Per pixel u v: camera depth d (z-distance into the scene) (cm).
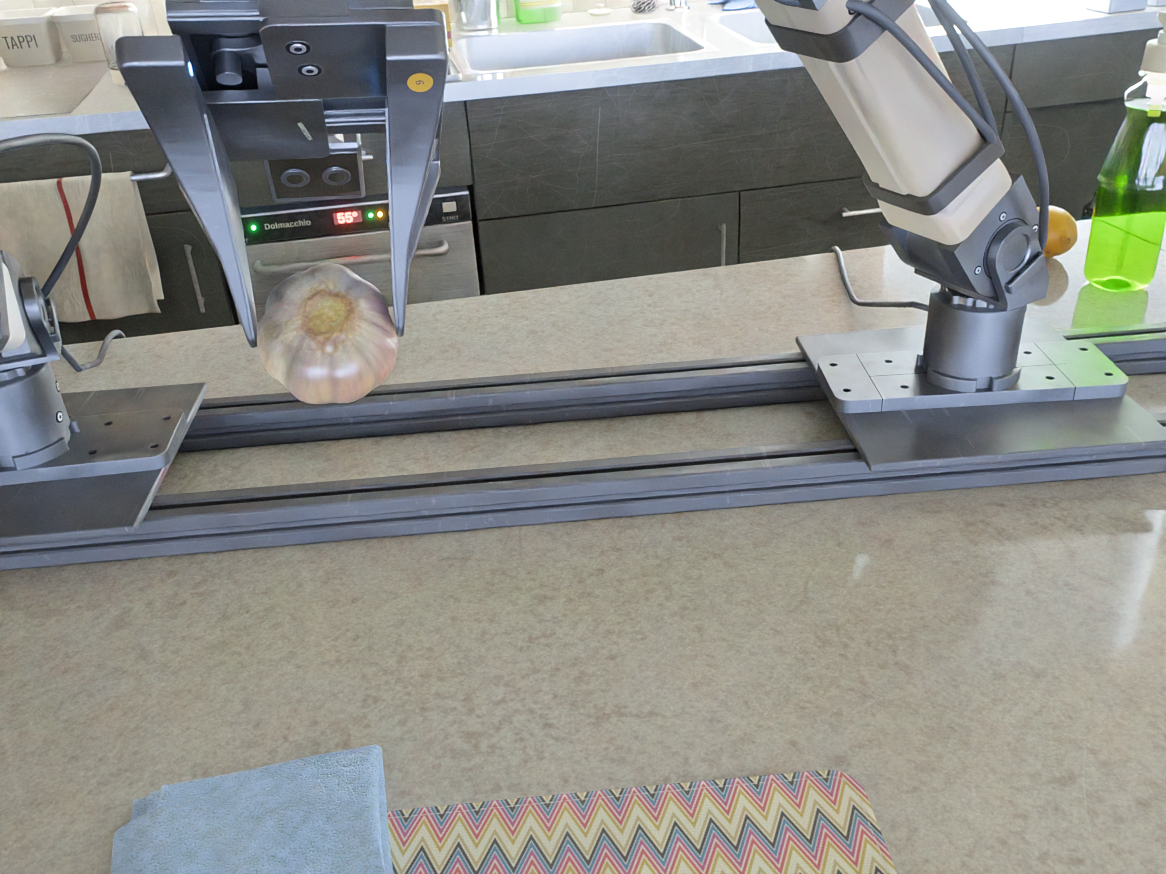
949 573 64.6
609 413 82.8
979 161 63.6
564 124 197.7
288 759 54.6
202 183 38.7
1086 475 72.2
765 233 216.0
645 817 49.8
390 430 82.1
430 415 82.3
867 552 66.8
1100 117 220.9
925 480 71.5
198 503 70.5
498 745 54.6
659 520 70.9
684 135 203.0
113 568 69.6
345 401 42.5
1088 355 77.9
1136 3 207.5
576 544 69.1
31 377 70.6
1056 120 219.3
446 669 59.6
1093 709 54.8
